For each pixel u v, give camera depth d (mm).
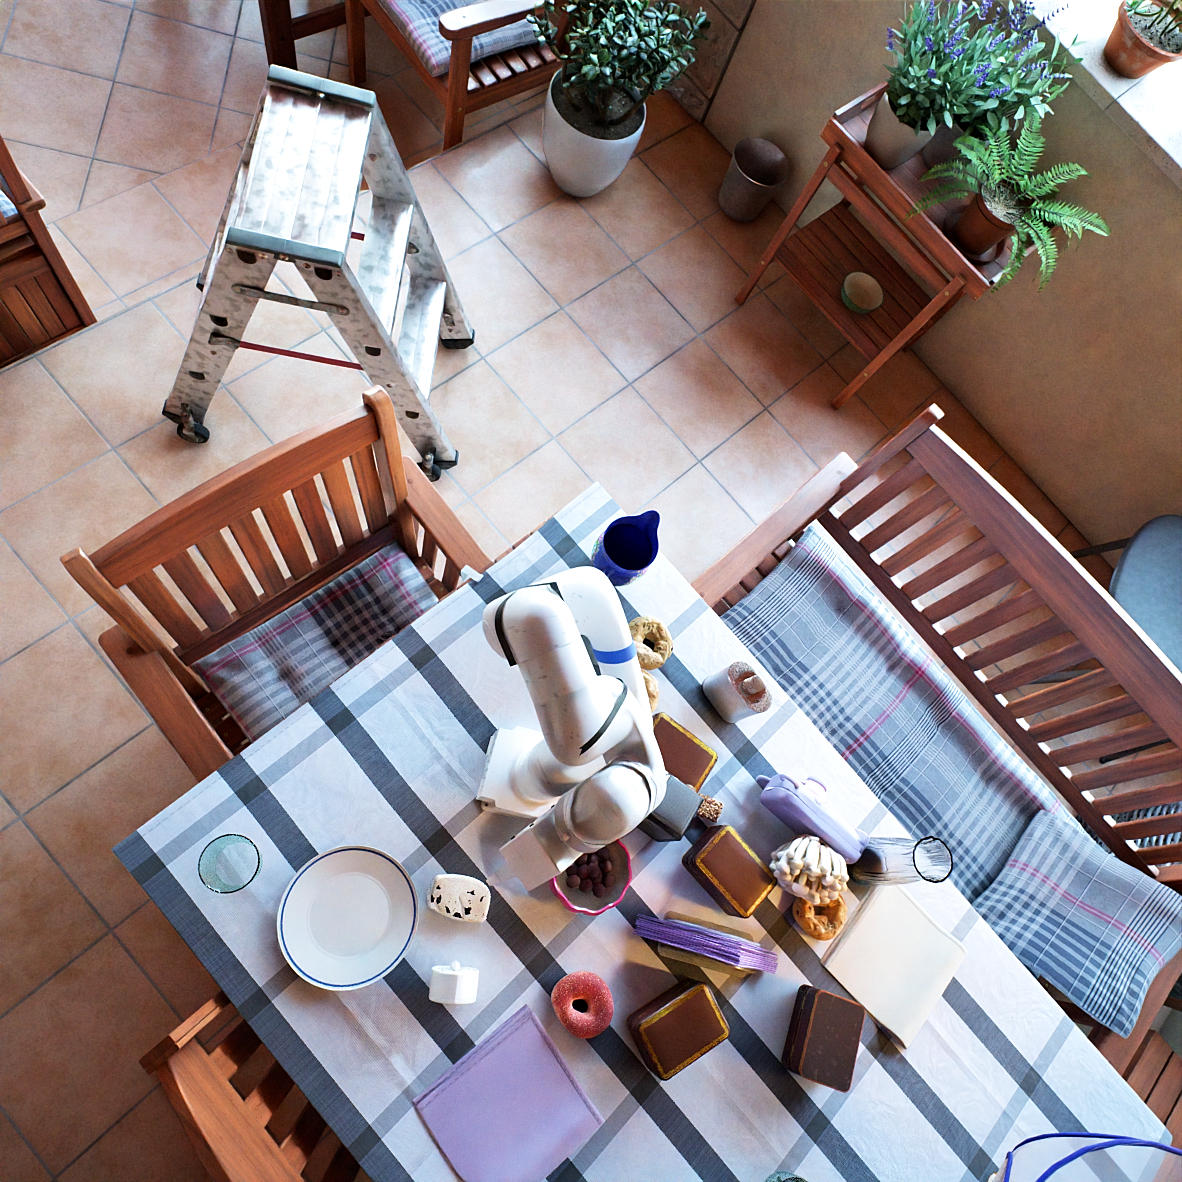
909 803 1779
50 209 2502
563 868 951
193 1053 1048
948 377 2767
